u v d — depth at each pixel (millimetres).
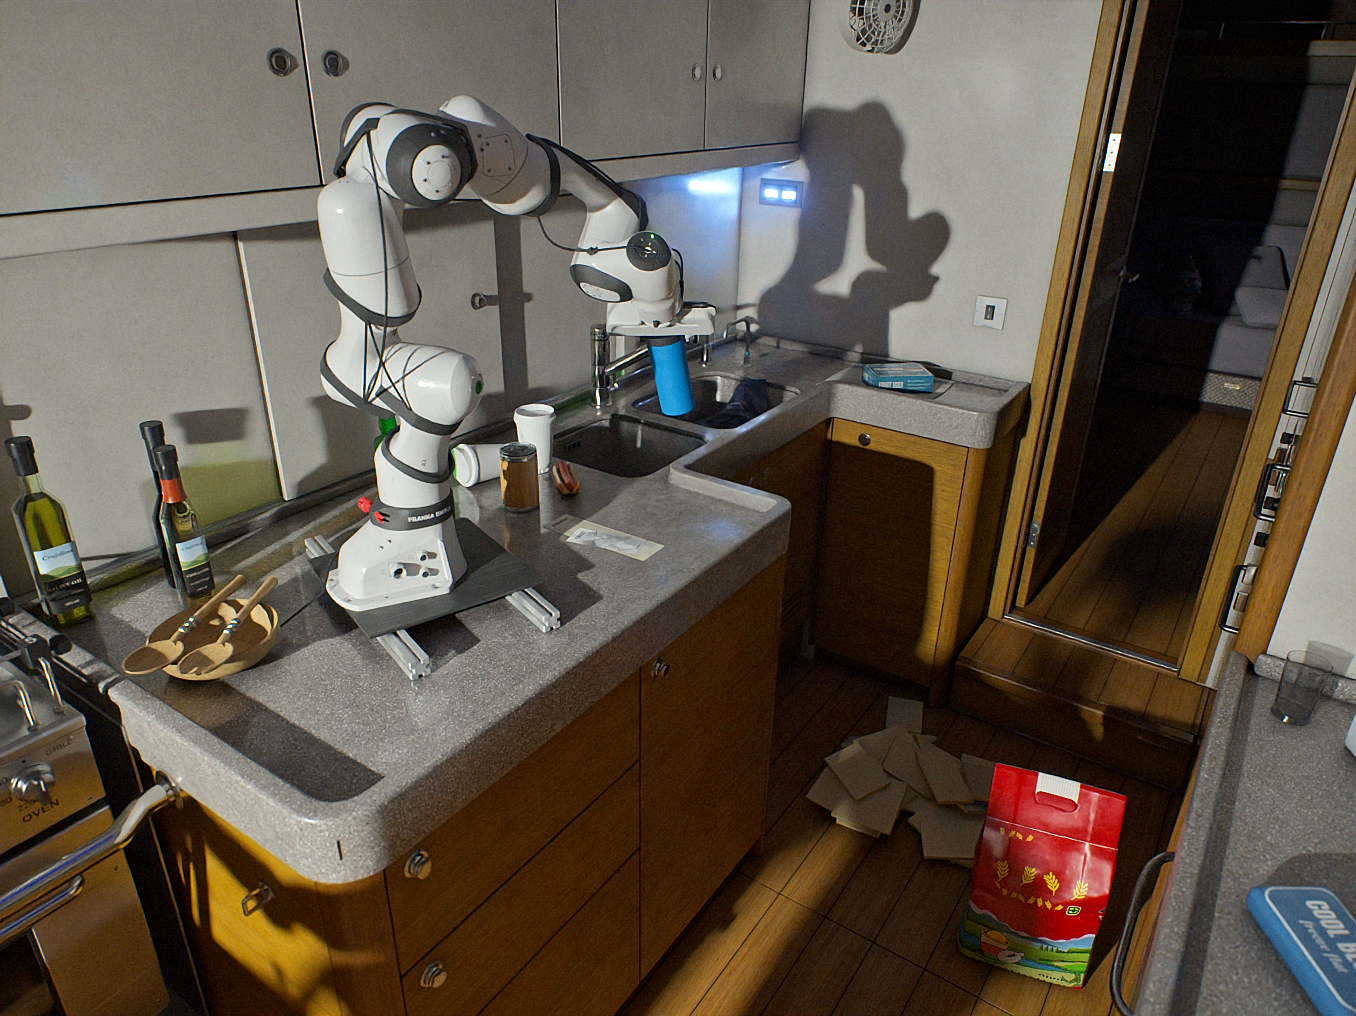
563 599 1551
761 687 1982
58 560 1397
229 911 1327
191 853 1333
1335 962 902
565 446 2281
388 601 1451
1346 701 1341
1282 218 4942
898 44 2510
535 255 2248
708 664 1737
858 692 2865
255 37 1349
